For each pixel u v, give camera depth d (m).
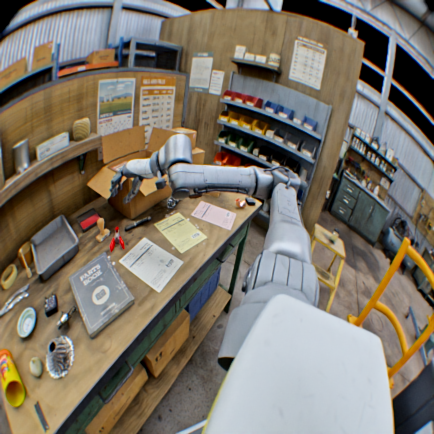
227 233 0.854
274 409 0.095
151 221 0.804
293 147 1.822
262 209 2.431
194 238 0.782
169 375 1.030
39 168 0.398
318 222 3.424
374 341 0.139
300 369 0.115
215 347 1.436
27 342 0.310
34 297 0.407
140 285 0.574
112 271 0.558
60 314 0.419
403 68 1.544
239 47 1.619
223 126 2.344
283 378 0.109
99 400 0.429
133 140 0.844
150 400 0.905
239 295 1.829
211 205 0.993
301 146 1.945
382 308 1.537
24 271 0.444
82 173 0.703
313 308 0.155
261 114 2.027
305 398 0.101
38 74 0.738
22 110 0.254
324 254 2.688
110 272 0.553
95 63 1.296
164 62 2.301
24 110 0.265
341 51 1.139
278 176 0.508
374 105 2.654
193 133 1.060
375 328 1.874
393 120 2.472
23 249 0.465
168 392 1.135
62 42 0.822
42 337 0.348
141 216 0.815
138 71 0.706
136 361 0.575
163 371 1.036
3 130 0.195
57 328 0.389
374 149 2.962
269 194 0.546
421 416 0.065
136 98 0.796
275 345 0.124
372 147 2.976
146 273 0.610
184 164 0.445
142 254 0.662
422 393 0.075
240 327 0.192
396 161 2.719
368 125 2.987
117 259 0.620
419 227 2.870
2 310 0.294
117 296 0.505
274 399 0.099
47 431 0.210
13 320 0.315
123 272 0.590
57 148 0.463
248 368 0.111
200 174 0.462
